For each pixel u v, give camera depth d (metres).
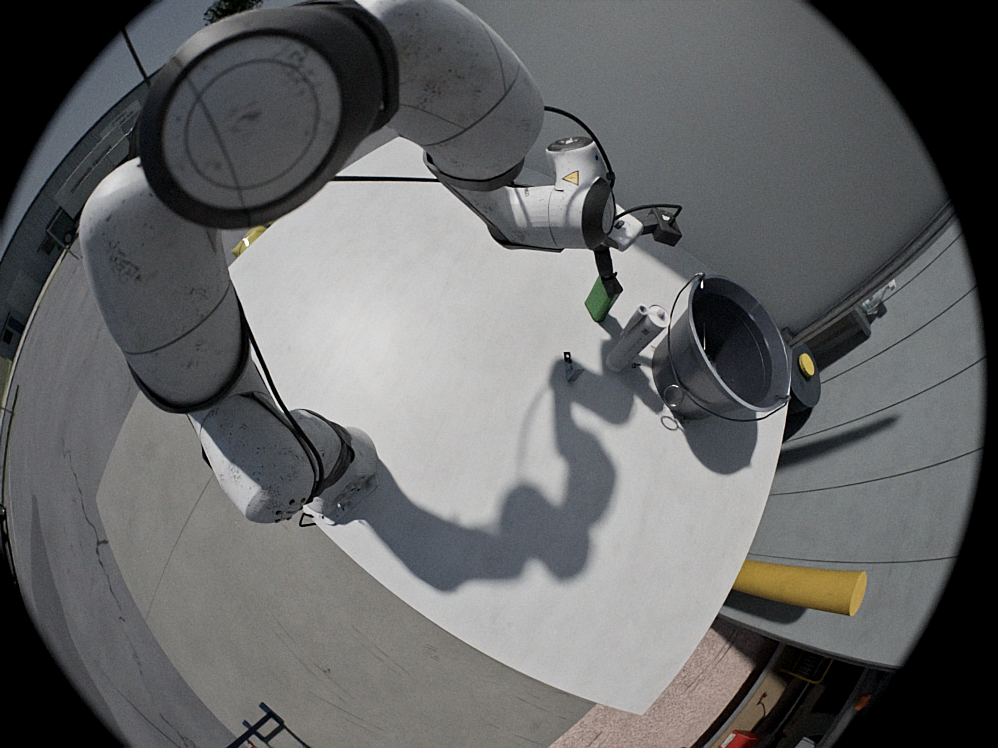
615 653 0.448
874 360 0.510
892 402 0.369
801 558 0.545
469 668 0.968
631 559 0.524
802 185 0.351
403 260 0.776
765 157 0.383
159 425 1.320
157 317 0.106
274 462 0.240
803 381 0.818
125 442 1.259
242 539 1.132
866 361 0.562
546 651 0.461
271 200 0.085
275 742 0.635
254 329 0.714
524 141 0.178
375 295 0.737
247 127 0.052
